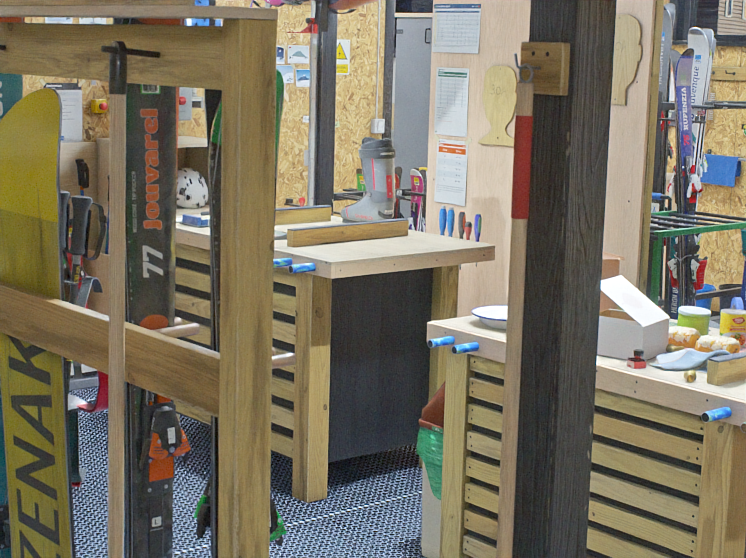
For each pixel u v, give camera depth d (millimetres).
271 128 1952
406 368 5459
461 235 5547
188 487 5321
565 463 2267
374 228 5459
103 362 2308
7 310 2571
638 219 5429
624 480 3837
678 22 8788
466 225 5506
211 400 2065
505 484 2247
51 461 2583
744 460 3560
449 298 5484
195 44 2014
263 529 2048
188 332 2420
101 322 2301
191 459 5682
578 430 2276
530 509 2294
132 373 2238
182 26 2036
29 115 2541
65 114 6976
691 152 6510
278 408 5284
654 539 3754
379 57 8235
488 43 5970
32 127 2516
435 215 6323
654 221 6174
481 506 4265
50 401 2553
